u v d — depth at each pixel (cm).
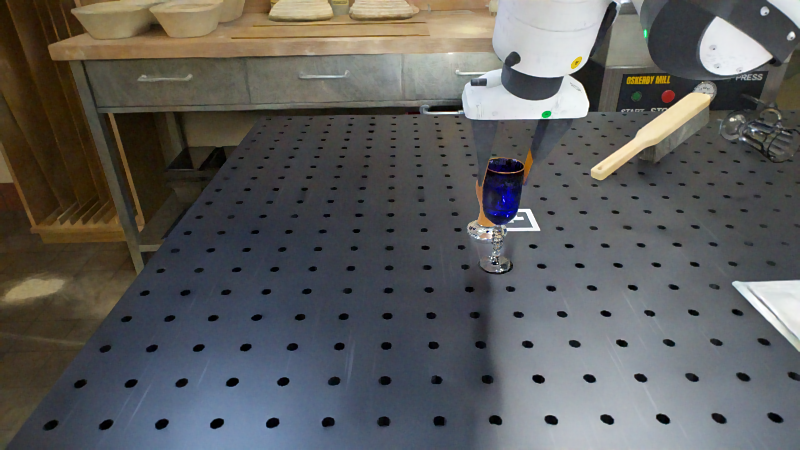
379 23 176.3
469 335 57.0
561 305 61.4
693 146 106.2
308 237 76.1
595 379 51.5
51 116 207.7
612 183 91.0
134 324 59.4
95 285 194.6
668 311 60.2
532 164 59.6
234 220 80.9
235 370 52.9
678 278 65.9
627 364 52.9
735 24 31.0
